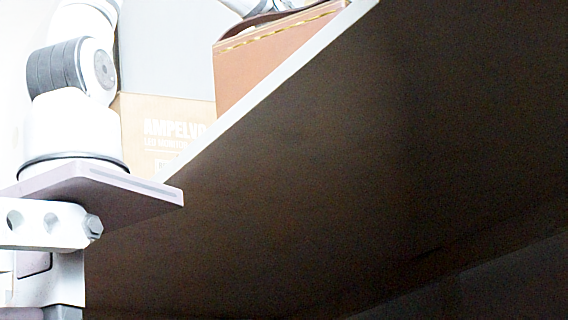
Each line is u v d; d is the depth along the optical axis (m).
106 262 2.078
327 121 1.444
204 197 1.728
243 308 2.429
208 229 1.885
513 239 1.806
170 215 1.813
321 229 1.886
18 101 5.519
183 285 2.240
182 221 1.843
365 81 1.329
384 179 1.652
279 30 1.669
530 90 1.354
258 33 1.696
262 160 1.577
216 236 1.923
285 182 1.664
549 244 1.895
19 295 1.548
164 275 2.167
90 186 1.499
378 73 1.308
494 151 1.545
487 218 1.830
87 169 1.472
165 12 3.716
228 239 1.940
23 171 1.606
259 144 1.519
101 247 1.985
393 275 2.116
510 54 1.261
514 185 1.678
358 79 1.323
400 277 2.093
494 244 1.849
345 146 1.527
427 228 1.881
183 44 3.538
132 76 3.965
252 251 2.011
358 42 1.232
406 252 2.018
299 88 1.347
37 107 1.626
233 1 2.024
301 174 1.631
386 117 1.432
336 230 1.892
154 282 2.217
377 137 1.496
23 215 1.431
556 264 1.875
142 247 1.985
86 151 1.576
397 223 1.855
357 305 2.224
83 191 1.518
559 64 1.286
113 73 1.686
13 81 5.659
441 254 1.982
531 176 1.641
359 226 1.870
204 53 3.372
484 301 2.040
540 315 1.899
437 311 2.168
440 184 1.673
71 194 1.530
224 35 1.779
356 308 2.226
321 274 2.162
